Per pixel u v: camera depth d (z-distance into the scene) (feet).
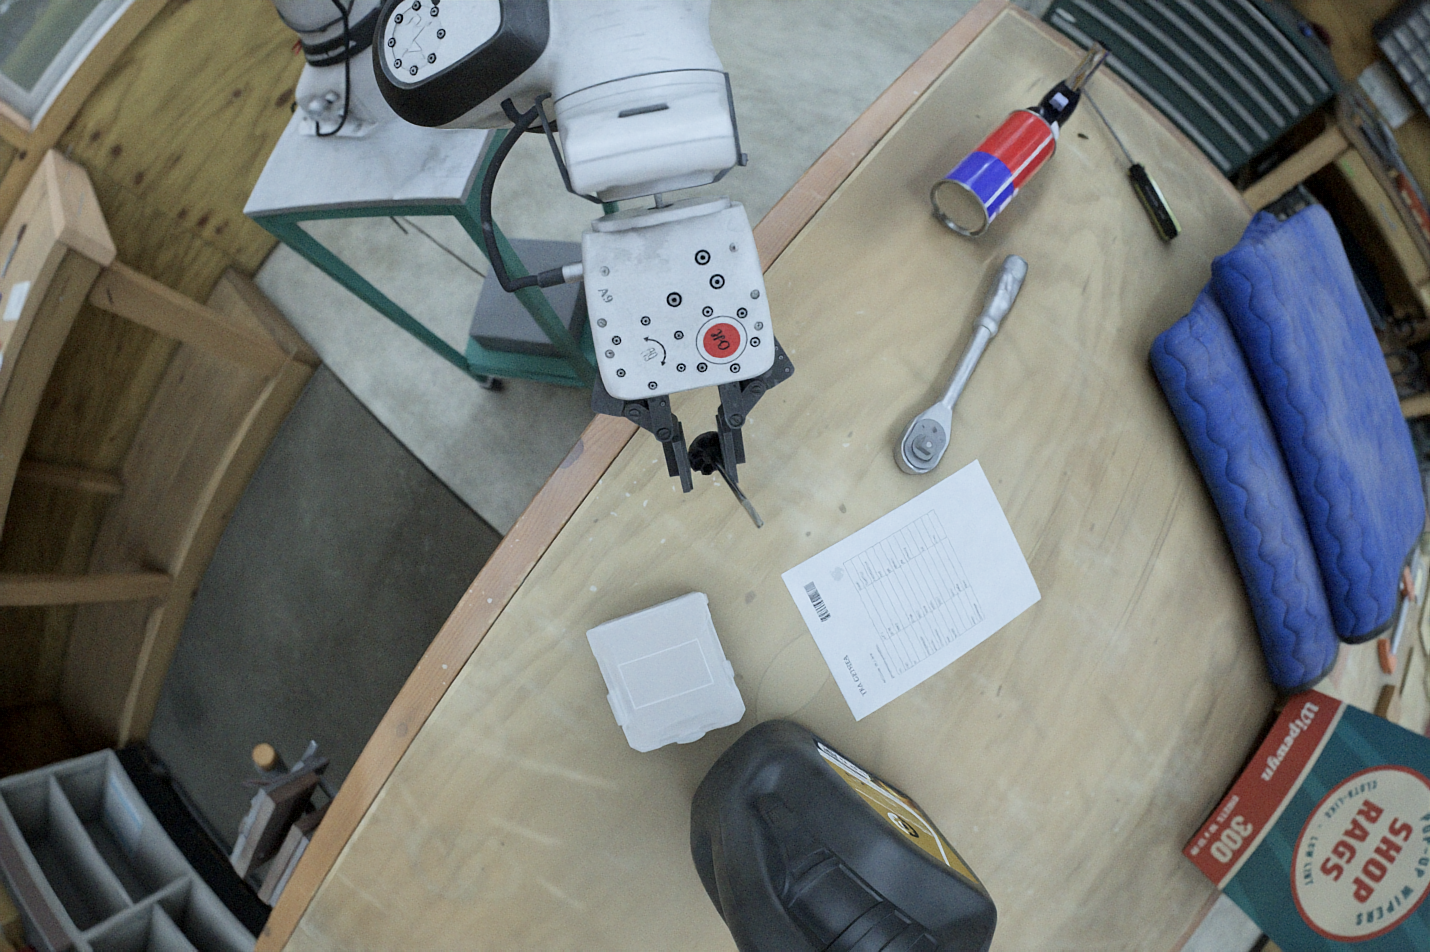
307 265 4.858
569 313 3.646
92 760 2.919
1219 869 1.041
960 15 5.400
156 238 3.276
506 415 4.628
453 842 1.302
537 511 1.430
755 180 4.935
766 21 5.284
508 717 1.359
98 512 3.942
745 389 1.024
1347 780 0.749
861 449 1.455
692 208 0.748
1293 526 1.161
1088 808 1.308
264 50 3.045
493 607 1.396
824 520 1.431
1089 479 1.446
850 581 1.408
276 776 1.626
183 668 4.224
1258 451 1.196
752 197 4.908
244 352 3.656
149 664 3.871
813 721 1.363
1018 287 1.444
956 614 1.395
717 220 0.797
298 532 4.453
